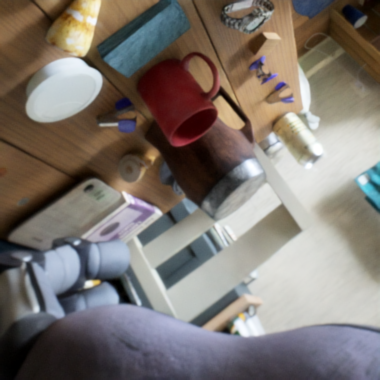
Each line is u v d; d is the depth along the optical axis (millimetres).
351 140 2652
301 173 2627
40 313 93
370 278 2315
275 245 1108
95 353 76
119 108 712
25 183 720
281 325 2303
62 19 509
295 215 1115
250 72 892
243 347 72
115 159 828
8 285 111
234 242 1137
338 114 2740
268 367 67
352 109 2735
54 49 559
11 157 656
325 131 2709
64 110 601
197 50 736
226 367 69
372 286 2297
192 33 697
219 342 75
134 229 1046
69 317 86
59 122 662
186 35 692
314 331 71
